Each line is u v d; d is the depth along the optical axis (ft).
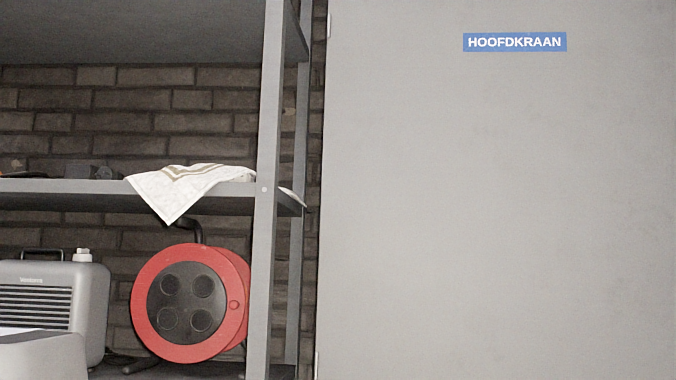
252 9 4.015
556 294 3.564
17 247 5.067
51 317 3.714
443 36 3.874
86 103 5.185
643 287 3.520
